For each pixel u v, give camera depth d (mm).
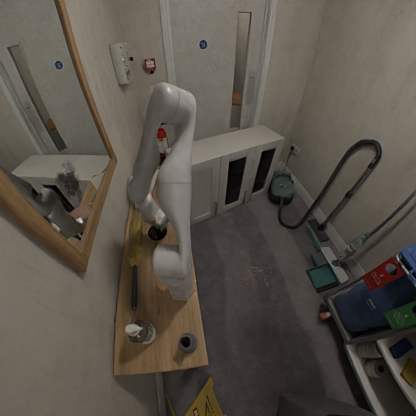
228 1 1190
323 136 1663
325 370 1003
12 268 272
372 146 1176
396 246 1071
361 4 910
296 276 1499
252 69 1639
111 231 775
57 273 401
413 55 737
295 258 1618
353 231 1462
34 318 294
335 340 1131
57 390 277
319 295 1374
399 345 672
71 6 478
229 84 1719
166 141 1870
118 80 1059
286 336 1186
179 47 1409
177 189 420
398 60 823
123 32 1192
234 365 1077
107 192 789
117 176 941
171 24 1266
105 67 862
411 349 658
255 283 1473
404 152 946
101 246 662
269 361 1082
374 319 783
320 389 924
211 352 1138
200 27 1317
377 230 1124
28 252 322
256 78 1698
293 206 2069
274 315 1293
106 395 438
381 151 1093
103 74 834
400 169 993
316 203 1738
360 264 1406
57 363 310
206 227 1886
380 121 1070
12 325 236
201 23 1295
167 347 565
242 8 1240
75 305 442
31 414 212
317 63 1512
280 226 1876
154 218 726
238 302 1372
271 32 1340
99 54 778
